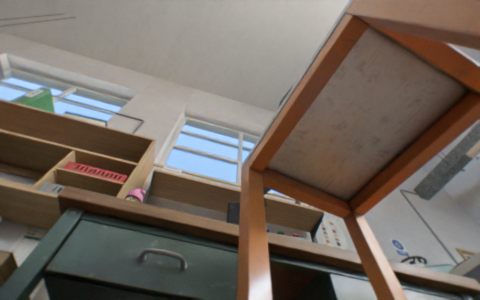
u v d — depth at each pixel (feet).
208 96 11.226
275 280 2.466
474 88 1.364
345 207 1.956
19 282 1.476
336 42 1.267
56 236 1.759
